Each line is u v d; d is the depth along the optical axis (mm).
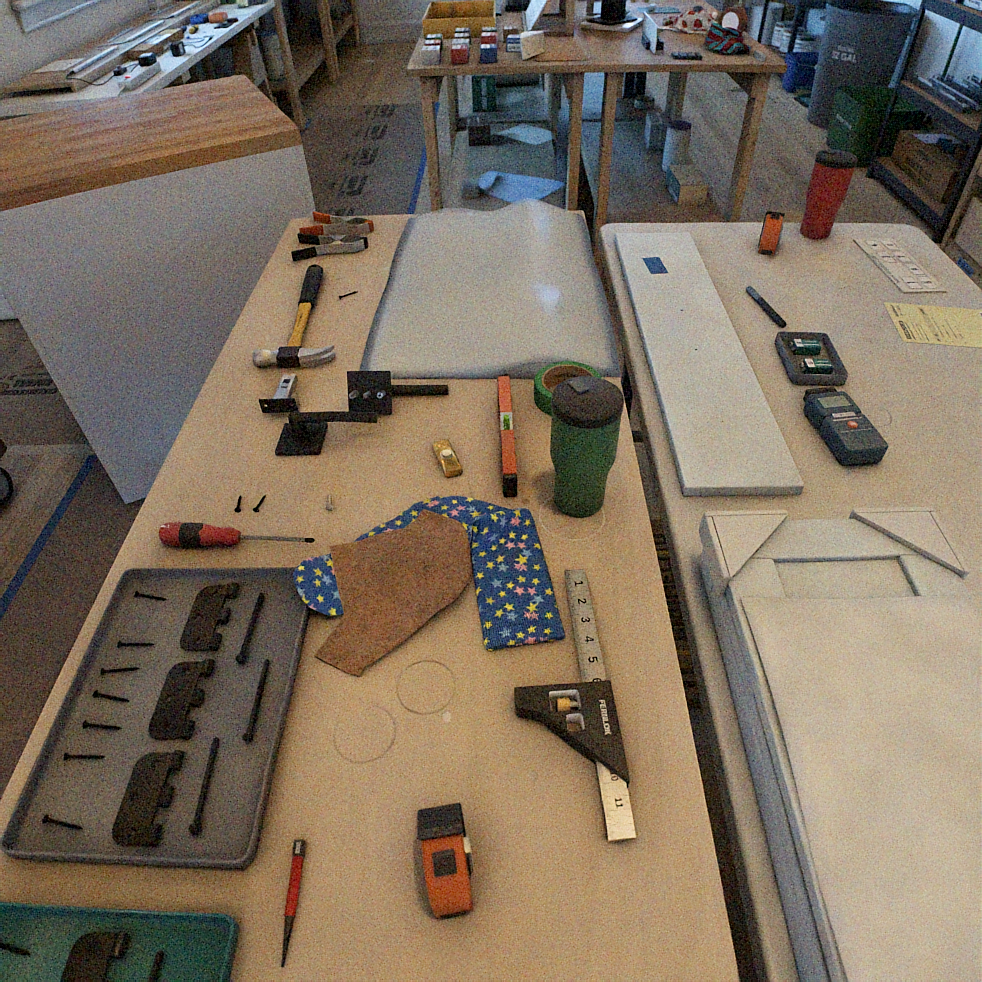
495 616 762
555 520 873
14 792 634
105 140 1580
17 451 2187
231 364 1142
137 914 543
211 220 1613
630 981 520
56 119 1739
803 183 3625
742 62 2211
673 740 662
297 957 537
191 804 623
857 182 3636
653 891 567
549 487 915
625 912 556
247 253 1706
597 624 760
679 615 1633
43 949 535
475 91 3637
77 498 2023
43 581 1798
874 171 3754
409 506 896
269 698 700
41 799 626
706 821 606
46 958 530
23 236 1439
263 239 1703
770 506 905
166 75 2582
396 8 6099
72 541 1899
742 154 2448
